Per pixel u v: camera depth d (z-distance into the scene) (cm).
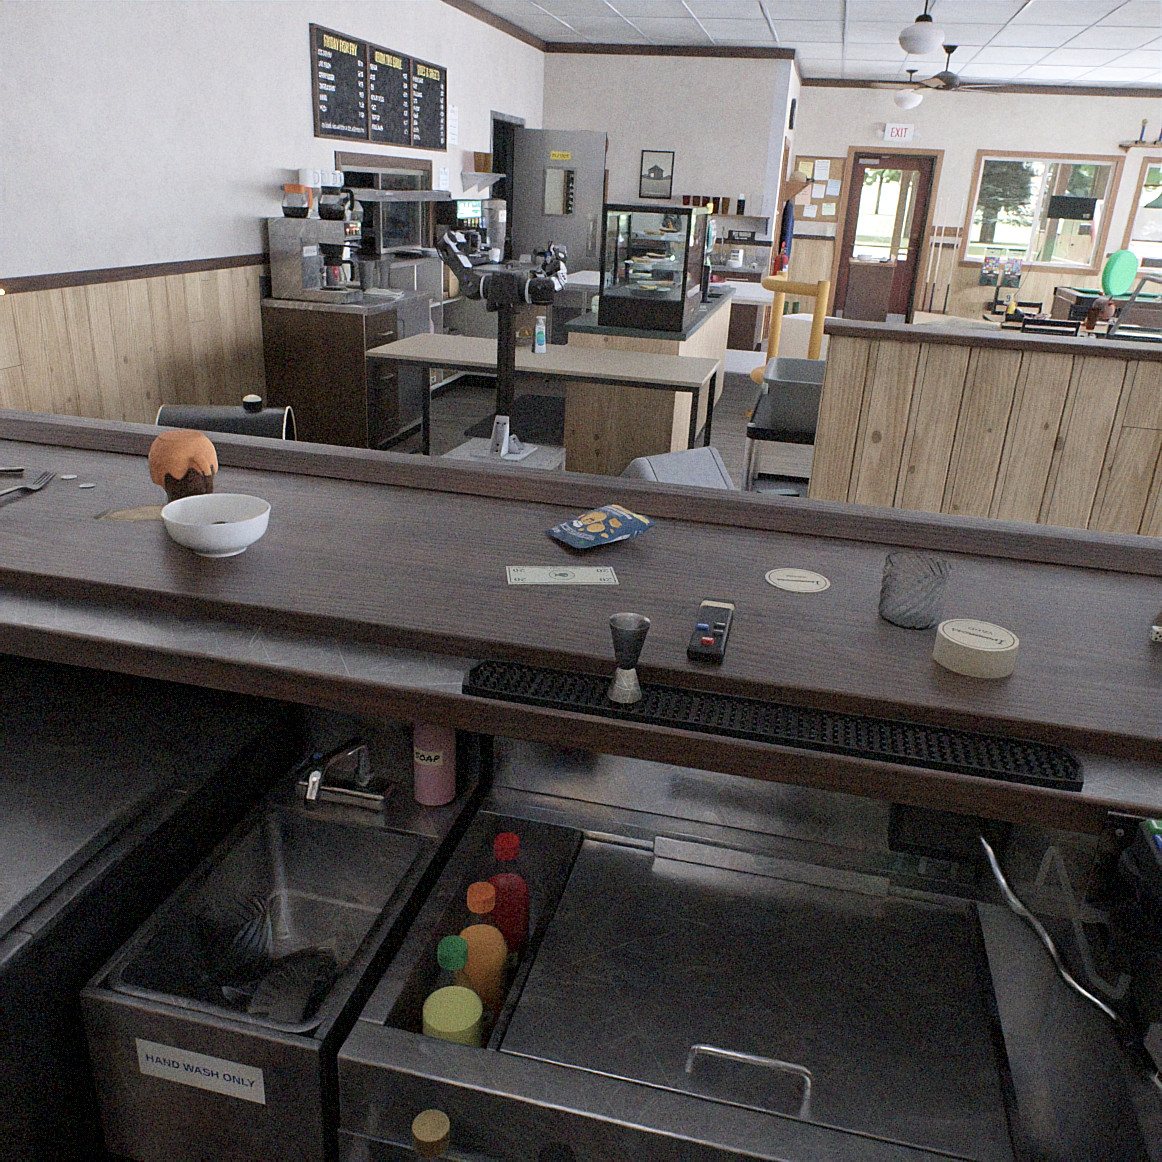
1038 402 288.0
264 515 143.0
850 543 162.9
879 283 944.0
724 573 147.2
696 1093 99.3
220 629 127.3
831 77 1174.0
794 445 684.7
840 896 130.1
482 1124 99.9
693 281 740.7
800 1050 104.9
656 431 530.3
